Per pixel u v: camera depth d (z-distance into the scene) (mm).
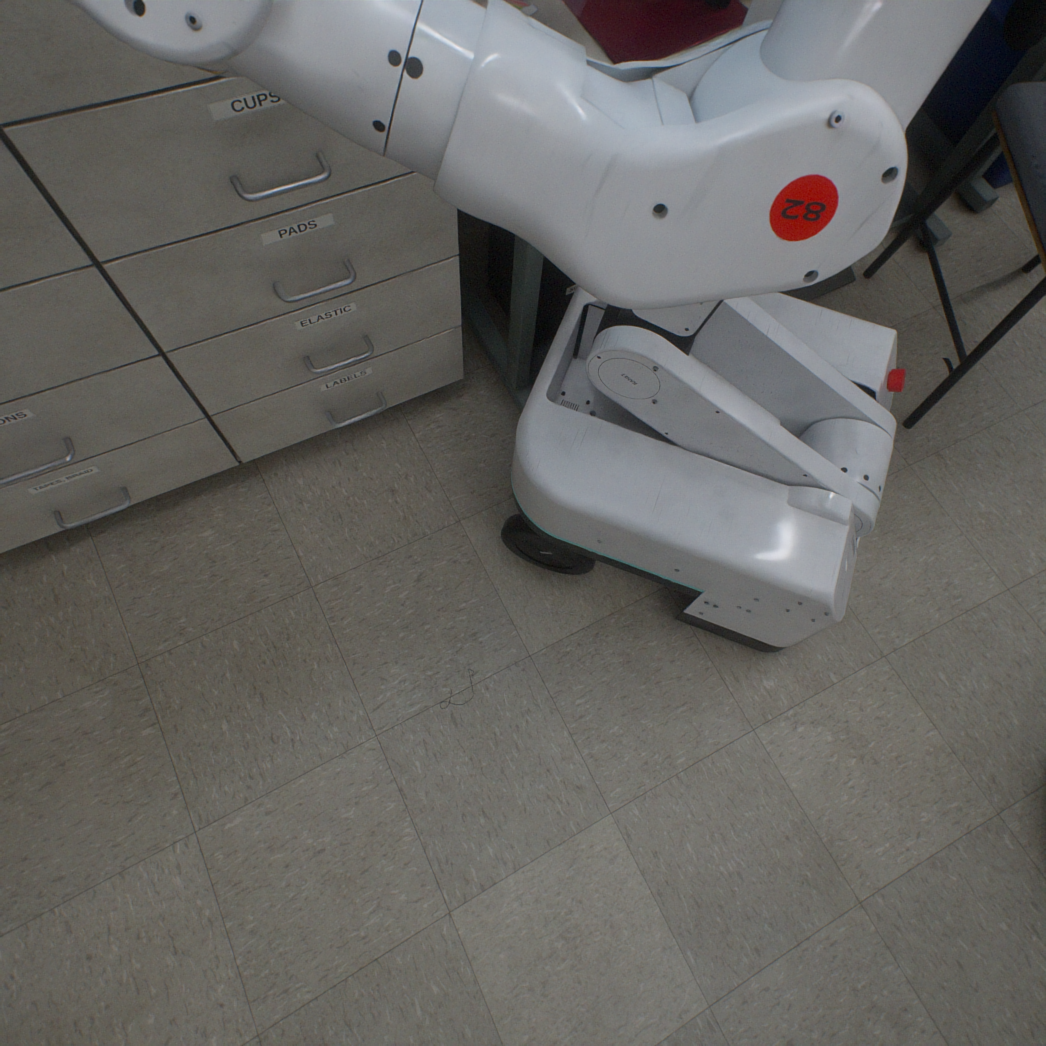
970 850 1320
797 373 1133
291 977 1166
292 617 1362
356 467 1482
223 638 1339
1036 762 1386
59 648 1312
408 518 1452
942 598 1487
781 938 1243
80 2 297
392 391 1383
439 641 1368
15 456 1081
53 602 1339
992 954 1265
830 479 1100
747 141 326
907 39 319
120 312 942
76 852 1205
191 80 746
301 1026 1147
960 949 1263
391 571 1409
